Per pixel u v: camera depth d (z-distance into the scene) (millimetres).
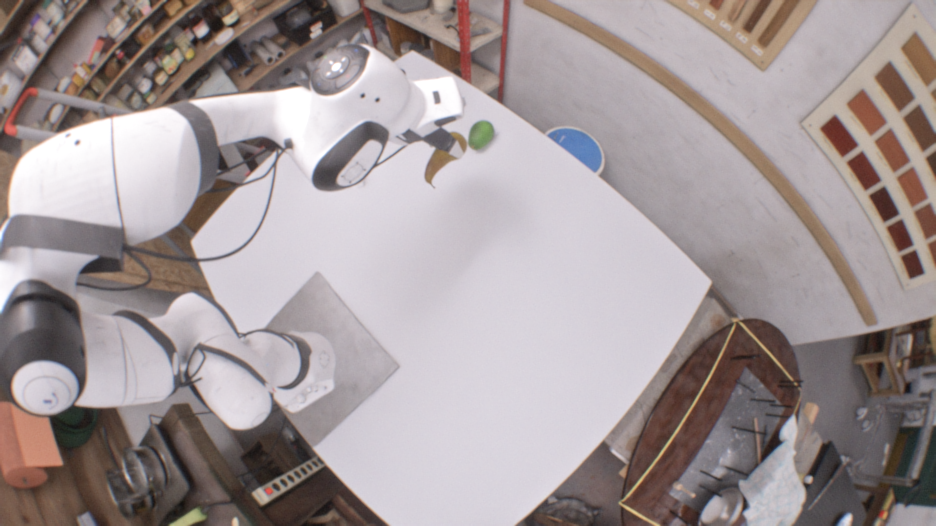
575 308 748
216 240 799
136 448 456
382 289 760
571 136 1448
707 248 1506
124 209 126
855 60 350
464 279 770
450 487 612
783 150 798
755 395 751
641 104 1227
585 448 641
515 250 793
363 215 822
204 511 516
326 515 945
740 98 823
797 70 561
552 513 1231
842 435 1222
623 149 1529
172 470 516
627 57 1075
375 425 657
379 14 2116
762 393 751
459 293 759
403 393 684
